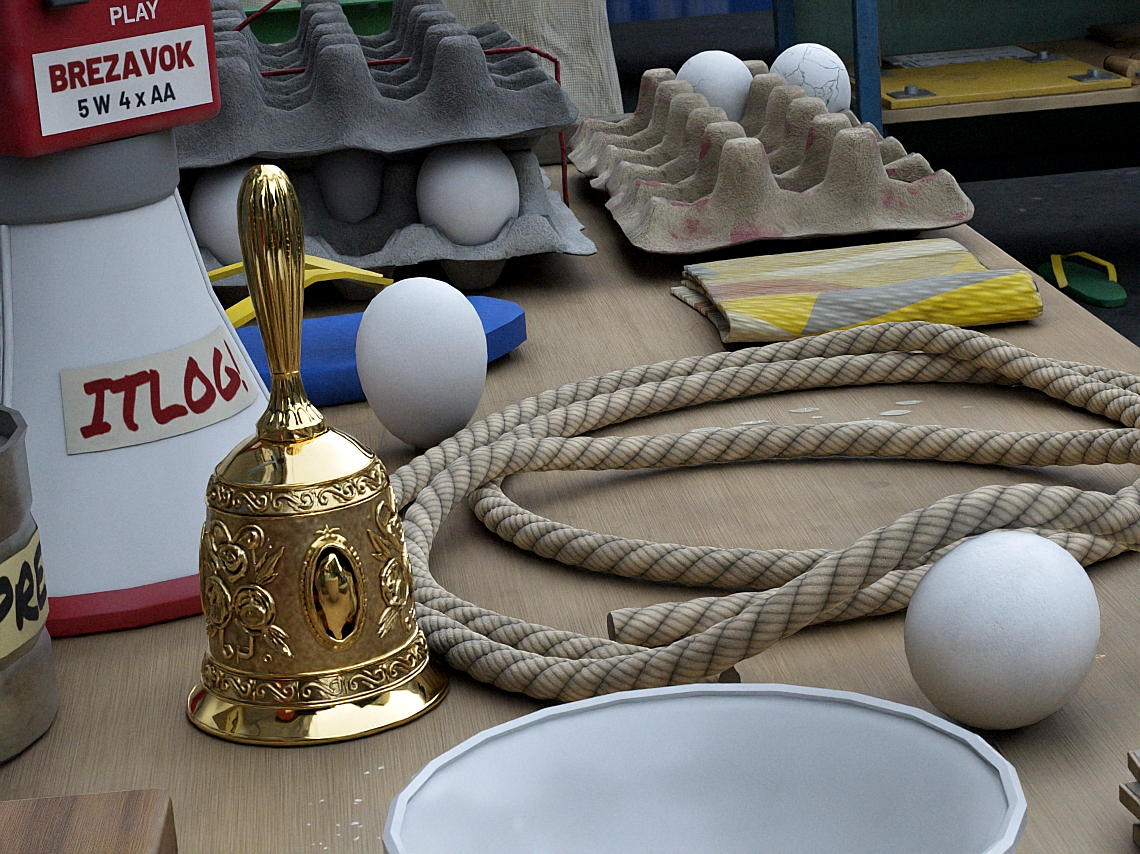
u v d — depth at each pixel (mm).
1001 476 783
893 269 1031
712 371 905
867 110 3429
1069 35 4066
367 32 2167
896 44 4040
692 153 1183
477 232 1073
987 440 789
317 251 1066
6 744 614
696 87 1287
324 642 614
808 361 893
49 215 709
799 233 1086
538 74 1121
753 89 1279
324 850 555
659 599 697
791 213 1094
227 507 615
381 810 574
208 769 604
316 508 609
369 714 617
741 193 1087
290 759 606
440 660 663
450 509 754
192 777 600
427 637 655
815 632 663
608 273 1108
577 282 1095
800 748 500
